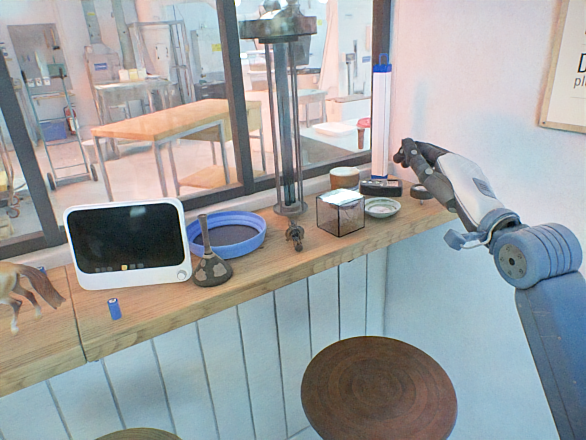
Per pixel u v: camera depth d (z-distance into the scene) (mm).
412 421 806
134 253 756
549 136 865
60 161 5575
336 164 1215
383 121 1137
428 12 1036
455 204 657
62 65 6705
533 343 559
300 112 6725
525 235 544
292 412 1437
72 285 797
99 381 1014
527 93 880
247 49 8290
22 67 6492
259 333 1237
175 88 7205
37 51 6525
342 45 5389
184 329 1093
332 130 2521
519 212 967
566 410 527
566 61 786
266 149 5370
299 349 1351
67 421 1004
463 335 1223
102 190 4401
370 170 1243
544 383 554
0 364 611
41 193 838
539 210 925
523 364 1069
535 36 837
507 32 882
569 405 521
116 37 7042
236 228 974
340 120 4336
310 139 2400
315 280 1286
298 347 1345
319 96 4577
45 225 861
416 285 1343
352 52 5307
